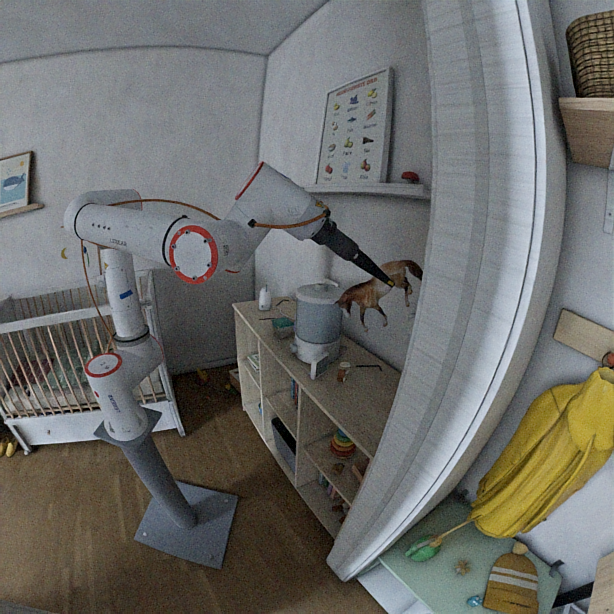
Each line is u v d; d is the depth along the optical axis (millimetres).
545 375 441
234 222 406
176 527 792
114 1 447
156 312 1555
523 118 143
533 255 183
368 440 604
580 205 313
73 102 864
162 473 668
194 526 821
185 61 1154
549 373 431
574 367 367
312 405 912
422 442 326
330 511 956
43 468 767
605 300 293
